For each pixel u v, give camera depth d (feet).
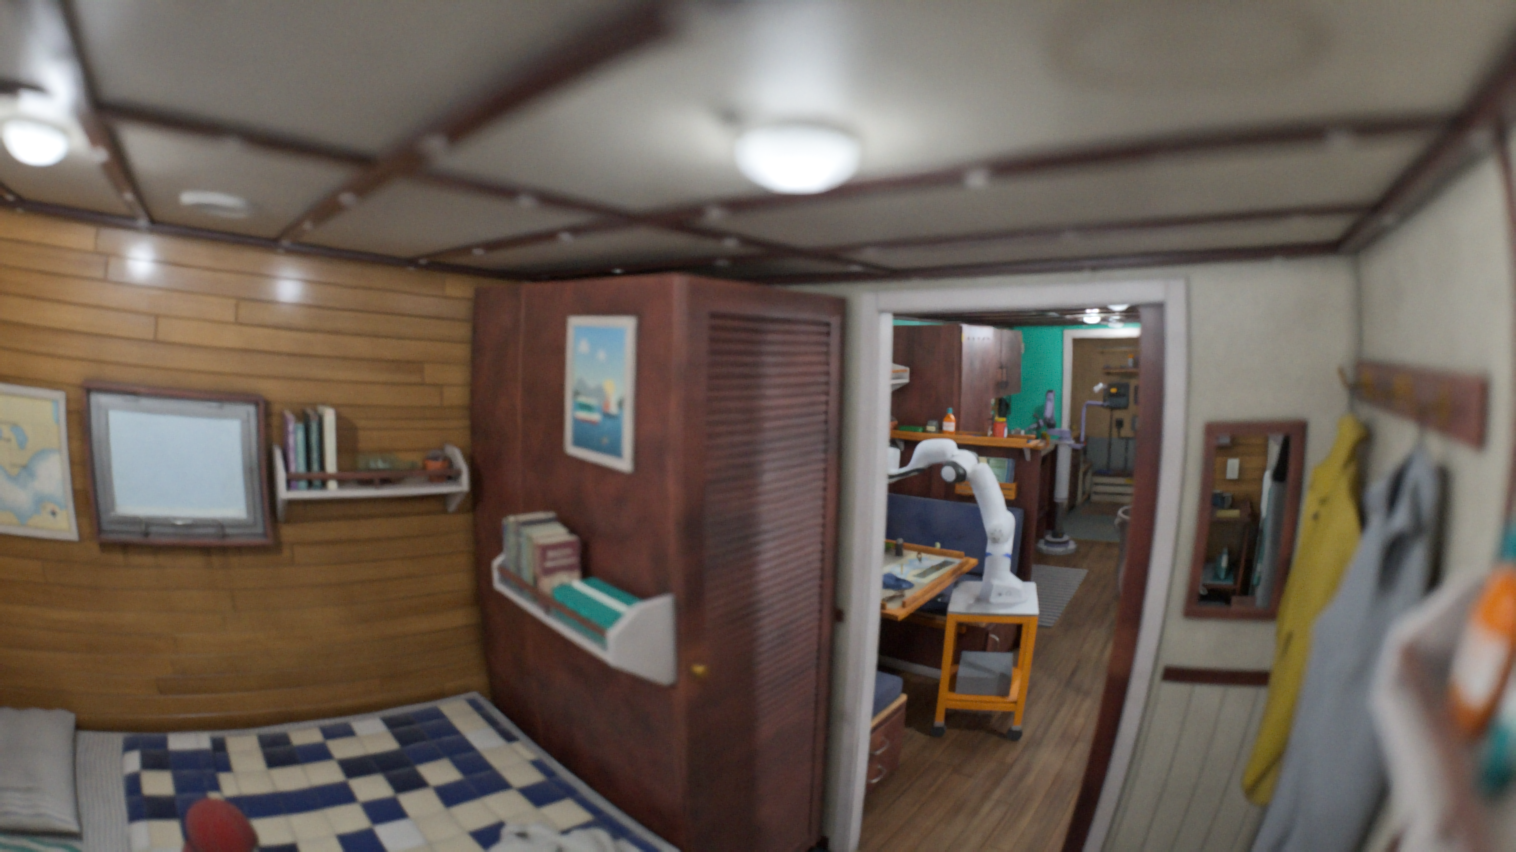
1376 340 2.799
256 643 3.813
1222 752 3.162
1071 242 3.816
